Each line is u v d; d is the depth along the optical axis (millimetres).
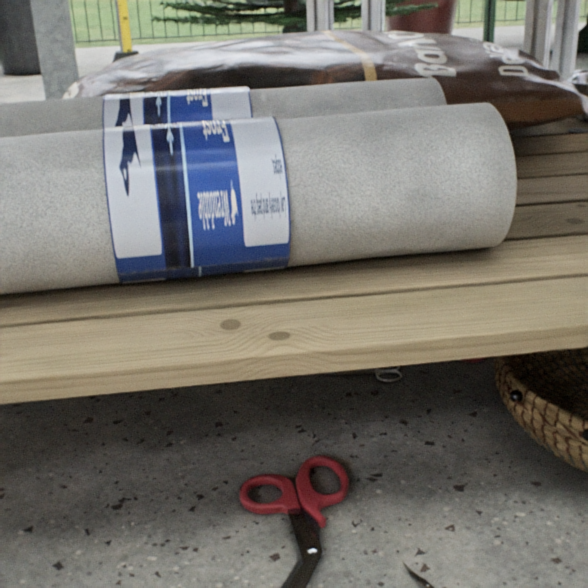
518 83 1029
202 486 766
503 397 803
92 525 721
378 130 688
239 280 717
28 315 666
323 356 599
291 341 610
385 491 750
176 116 793
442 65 1048
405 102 817
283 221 668
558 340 621
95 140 665
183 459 806
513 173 691
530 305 653
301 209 670
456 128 695
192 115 794
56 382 578
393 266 735
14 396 578
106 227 646
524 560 665
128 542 699
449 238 714
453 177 684
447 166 684
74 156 651
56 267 659
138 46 3611
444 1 3140
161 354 598
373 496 745
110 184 643
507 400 794
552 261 734
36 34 2281
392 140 684
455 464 784
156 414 881
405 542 688
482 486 753
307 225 677
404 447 812
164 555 683
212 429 852
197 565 672
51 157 648
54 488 770
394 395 901
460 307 653
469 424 845
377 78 1001
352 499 742
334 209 674
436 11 3145
